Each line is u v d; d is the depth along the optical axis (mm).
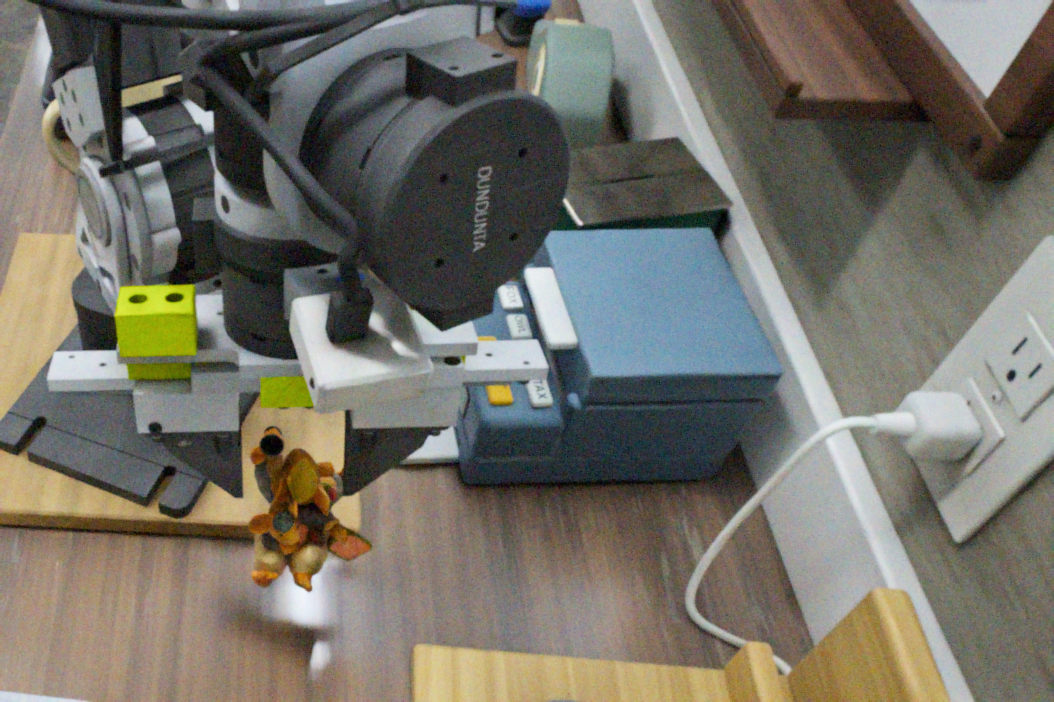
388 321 306
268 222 339
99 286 552
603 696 480
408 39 282
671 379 508
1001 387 402
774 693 449
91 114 451
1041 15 382
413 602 533
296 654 514
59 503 556
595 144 796
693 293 542
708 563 513
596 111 743
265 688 502
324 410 303
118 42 381
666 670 488
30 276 676
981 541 420
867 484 489
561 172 268
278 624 525
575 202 607
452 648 497
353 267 269
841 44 478
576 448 551
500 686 483
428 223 258
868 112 453
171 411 401
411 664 500
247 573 545
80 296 555
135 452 567
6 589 539
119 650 516
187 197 467
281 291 355
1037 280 388
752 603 532
